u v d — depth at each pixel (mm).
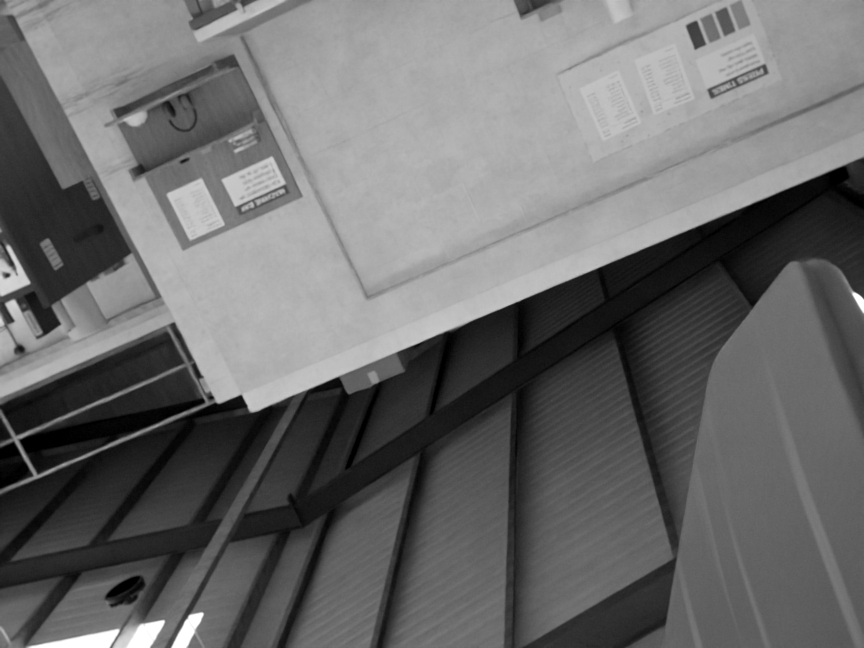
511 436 10422
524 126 6016
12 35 8912
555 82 5948
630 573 7207
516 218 6141
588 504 8491
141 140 6168
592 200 6040
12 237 8218
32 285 8296
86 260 9143
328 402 16606
